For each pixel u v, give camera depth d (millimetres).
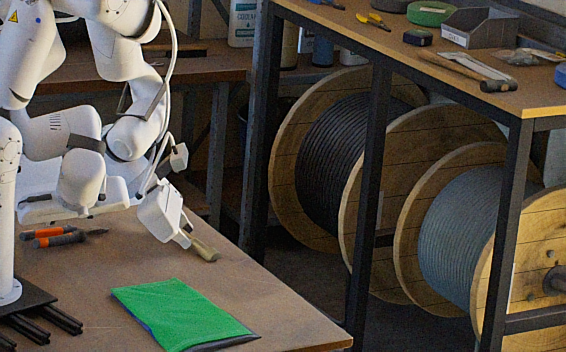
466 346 4307
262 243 4604
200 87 4513
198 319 2464
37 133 2448
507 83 3490
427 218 3958
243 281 2672
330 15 4122
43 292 2492
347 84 4468
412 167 4163
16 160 2382
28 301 2453
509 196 3451
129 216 2934
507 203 3460
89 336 2406
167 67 4481
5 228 2406
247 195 4708
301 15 4213
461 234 3832
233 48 4927
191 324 2443
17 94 2362
